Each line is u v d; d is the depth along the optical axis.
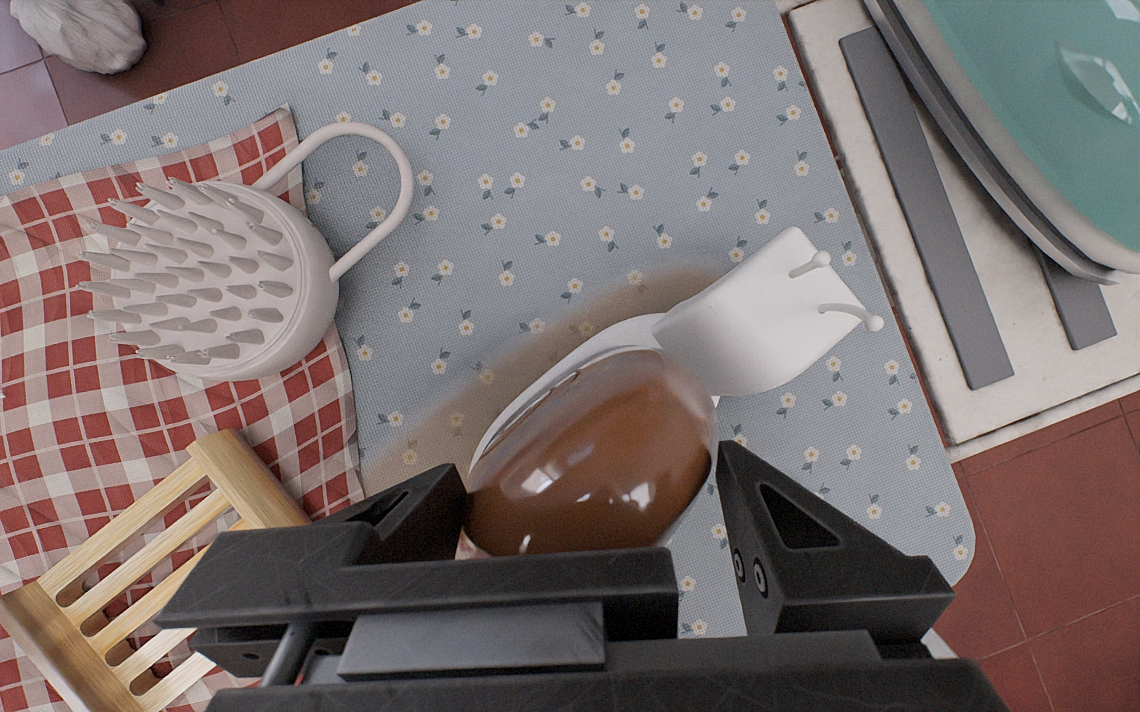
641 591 0.064
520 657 0.061
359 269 0.211
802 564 0.089
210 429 0.208
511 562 0.071
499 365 0.212
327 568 0.074
